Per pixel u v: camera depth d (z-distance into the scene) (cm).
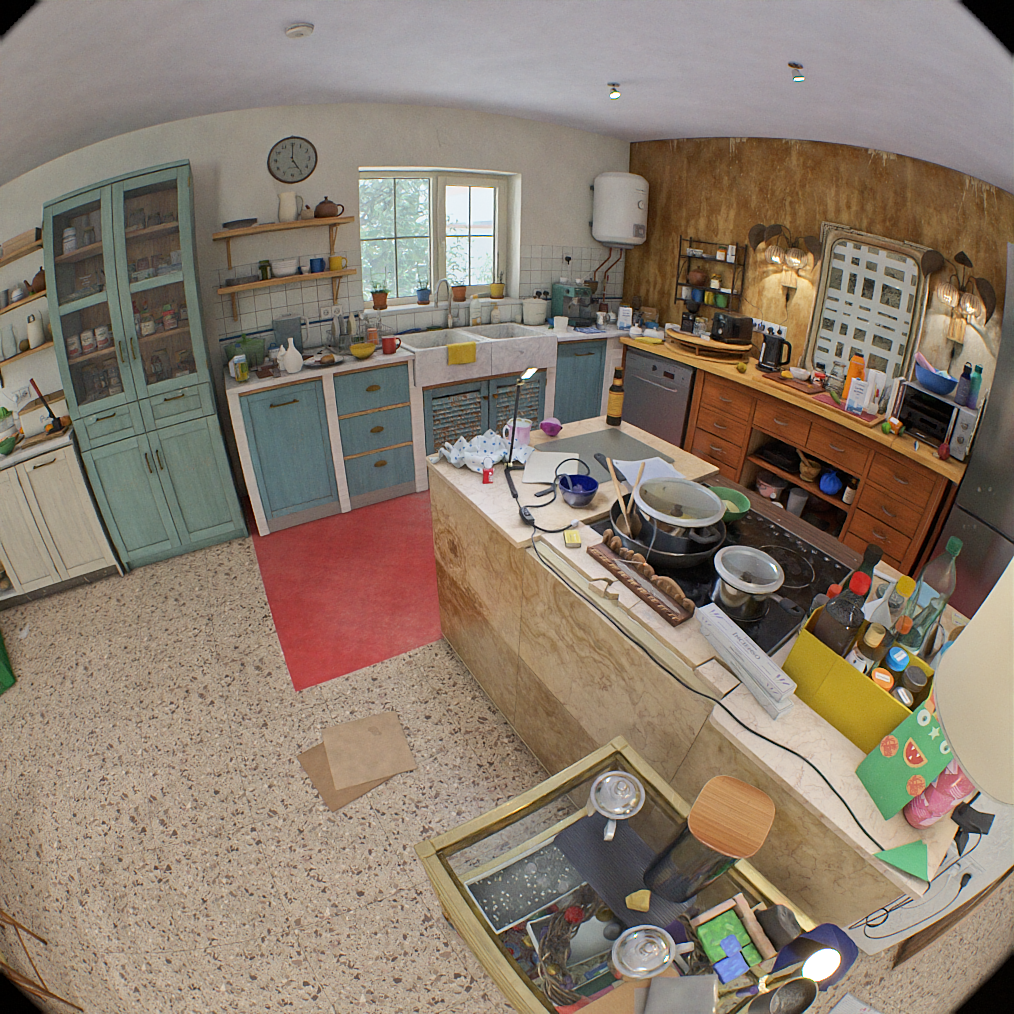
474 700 174.5
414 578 236.6
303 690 173.6
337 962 86.3
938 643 80.4
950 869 47.4
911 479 182.2
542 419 337.4
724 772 75.7
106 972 50.0
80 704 146.4
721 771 76.4
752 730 69.8
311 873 110.8
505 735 161.0
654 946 42.9
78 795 110.0
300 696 170.9
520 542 119.4
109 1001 36.6
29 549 180.9
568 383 336.0
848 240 212.8
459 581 166.8
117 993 43.6
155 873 96.1
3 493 161.4
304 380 239.1
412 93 214.2
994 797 25.9
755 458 272.5
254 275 229.9
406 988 81.9
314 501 273.5
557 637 118.0
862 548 215.2
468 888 79.7
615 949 45.7
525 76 189.0
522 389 318.3
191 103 153.1
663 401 317.3
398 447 288.2
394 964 88.4
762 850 68.6
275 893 102.5
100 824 103.8
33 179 129.9
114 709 149.4
